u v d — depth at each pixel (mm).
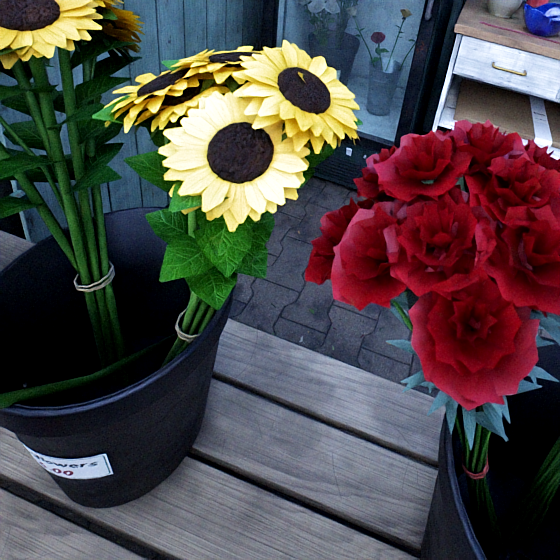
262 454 575
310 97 331
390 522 538
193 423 528
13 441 539
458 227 266
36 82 382
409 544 527
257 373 663
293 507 533
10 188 1066
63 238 481
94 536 480
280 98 315
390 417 643
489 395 212
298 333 1294
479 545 328
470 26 1521
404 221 266
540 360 504
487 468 422
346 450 596
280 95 317
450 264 238
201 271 355
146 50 1294
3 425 364
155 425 441
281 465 568
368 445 606
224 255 336
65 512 872
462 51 1564
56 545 469
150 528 494
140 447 446
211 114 303
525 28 1643
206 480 540
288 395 644
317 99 336
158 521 500
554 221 258
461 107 1823
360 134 1749
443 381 218
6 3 340
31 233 1081
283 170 302
